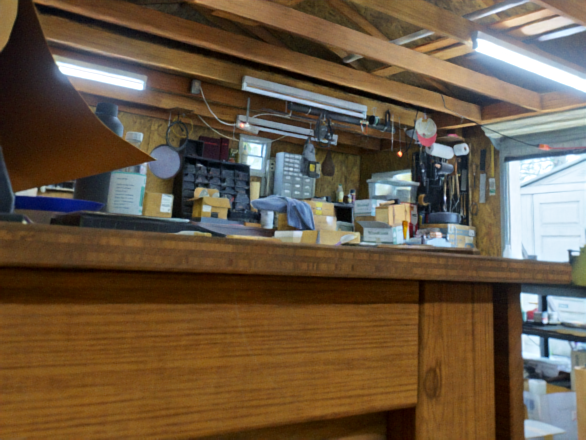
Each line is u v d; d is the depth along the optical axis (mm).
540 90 5589
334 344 405
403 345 441
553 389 3247
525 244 6953
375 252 401
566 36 4928
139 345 327
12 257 271
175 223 945
